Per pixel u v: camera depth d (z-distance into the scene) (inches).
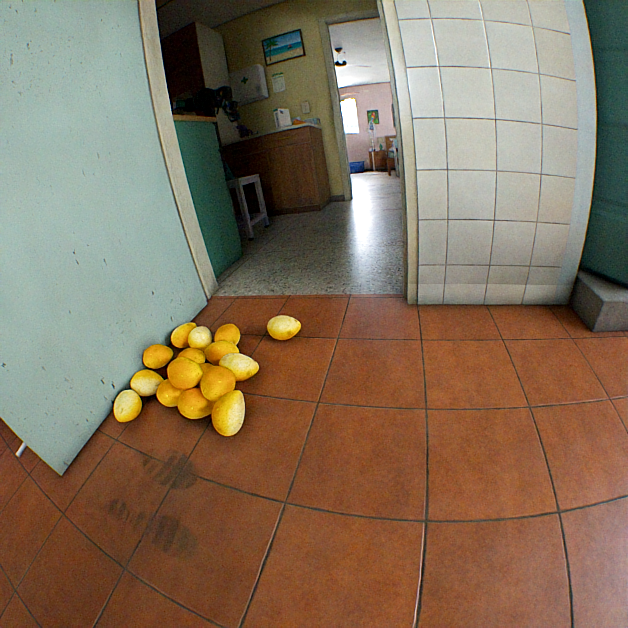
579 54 13.87
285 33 79.45
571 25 12.19
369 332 32.80
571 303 29.09
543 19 13.24
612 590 4.78
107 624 7.18
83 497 15.99
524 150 22.56
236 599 10.56
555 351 23.63
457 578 10.07
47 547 10.81
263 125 104.73
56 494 15.63
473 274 32.03
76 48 15.05
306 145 88.89
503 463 15.79
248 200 105.37
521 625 6.11
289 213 106.91
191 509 16.24
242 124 106.03
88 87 18.72
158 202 33.52
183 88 82.27
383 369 27.10
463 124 23.33
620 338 21.81
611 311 22.02
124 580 10.50
